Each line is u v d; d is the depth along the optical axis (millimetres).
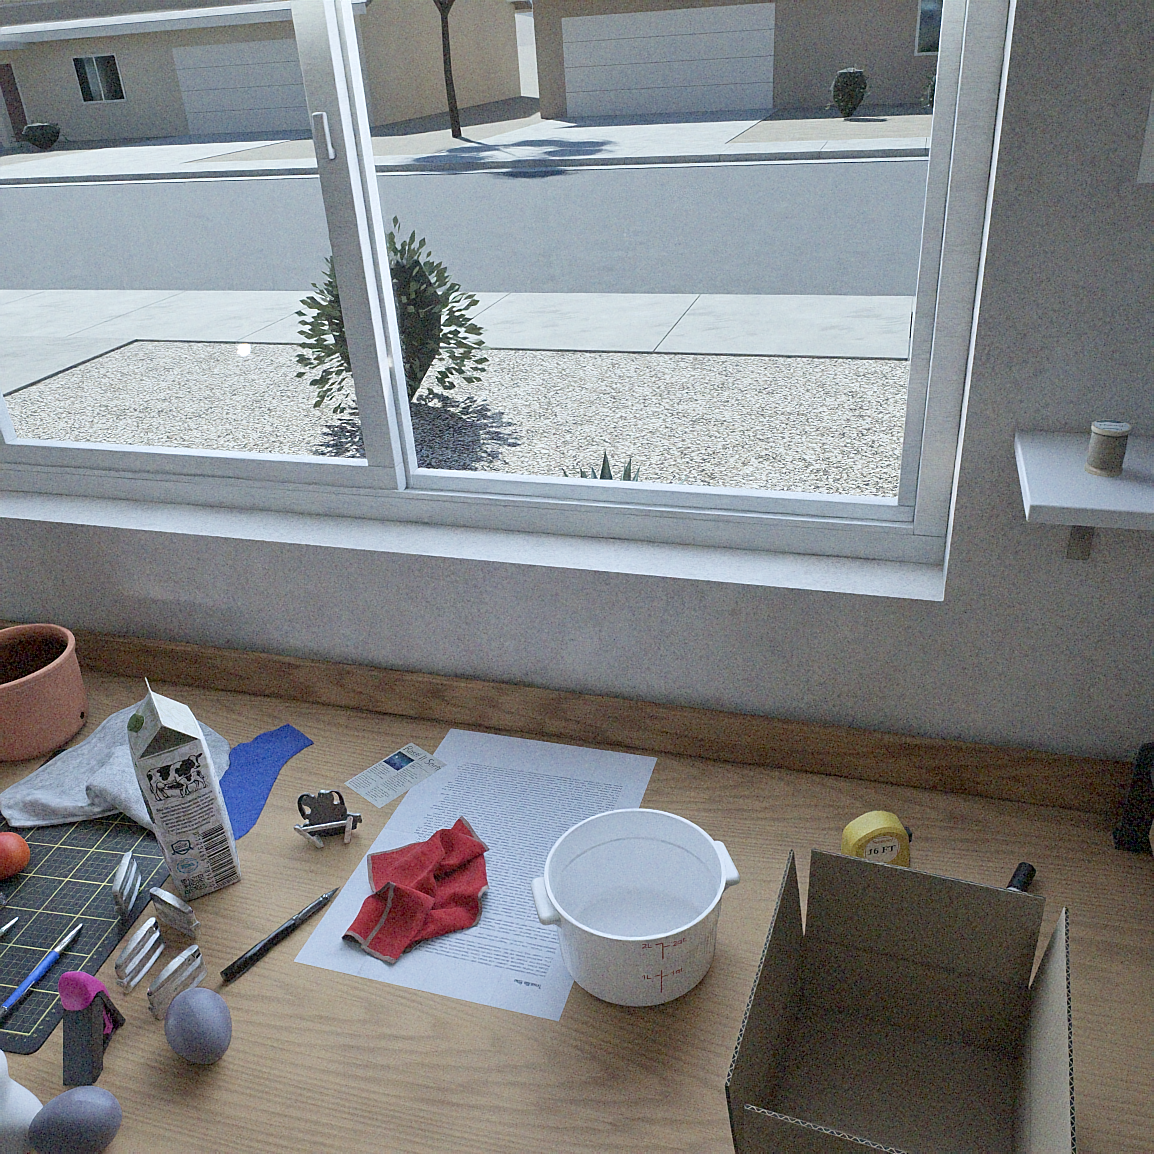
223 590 1496
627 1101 916
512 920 1112
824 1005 984
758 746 1303
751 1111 696
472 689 1401
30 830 1289
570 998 1018
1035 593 1131
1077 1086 901
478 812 1272
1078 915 1070
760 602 1239
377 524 1452
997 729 1224
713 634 1281
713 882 1053
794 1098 904
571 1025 990
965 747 1216
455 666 1432
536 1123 903
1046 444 1014
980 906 868
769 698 1301
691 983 1007
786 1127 691
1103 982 995
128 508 1561
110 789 1281
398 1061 966
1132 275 957
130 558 1523
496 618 1371
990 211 973
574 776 1322
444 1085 941
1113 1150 849
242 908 1153
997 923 869
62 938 1125
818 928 941
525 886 1156
